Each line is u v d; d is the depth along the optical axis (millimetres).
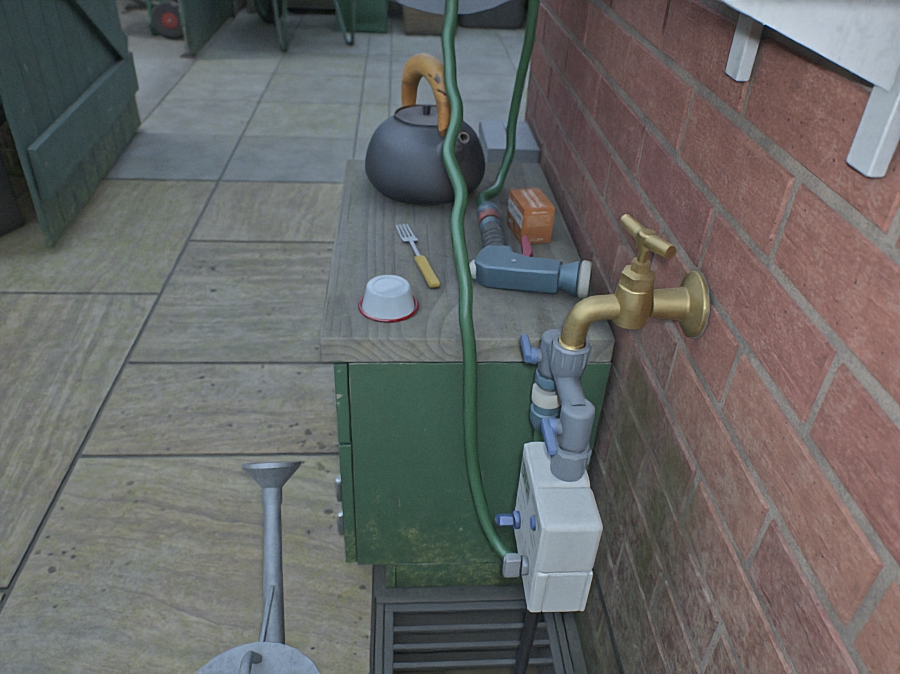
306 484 1358
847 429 460
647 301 670
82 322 1758
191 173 2531
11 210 2097
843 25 380
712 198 665
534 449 752
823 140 488
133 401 1530
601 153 1017
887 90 401
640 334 852
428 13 4345
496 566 1166
